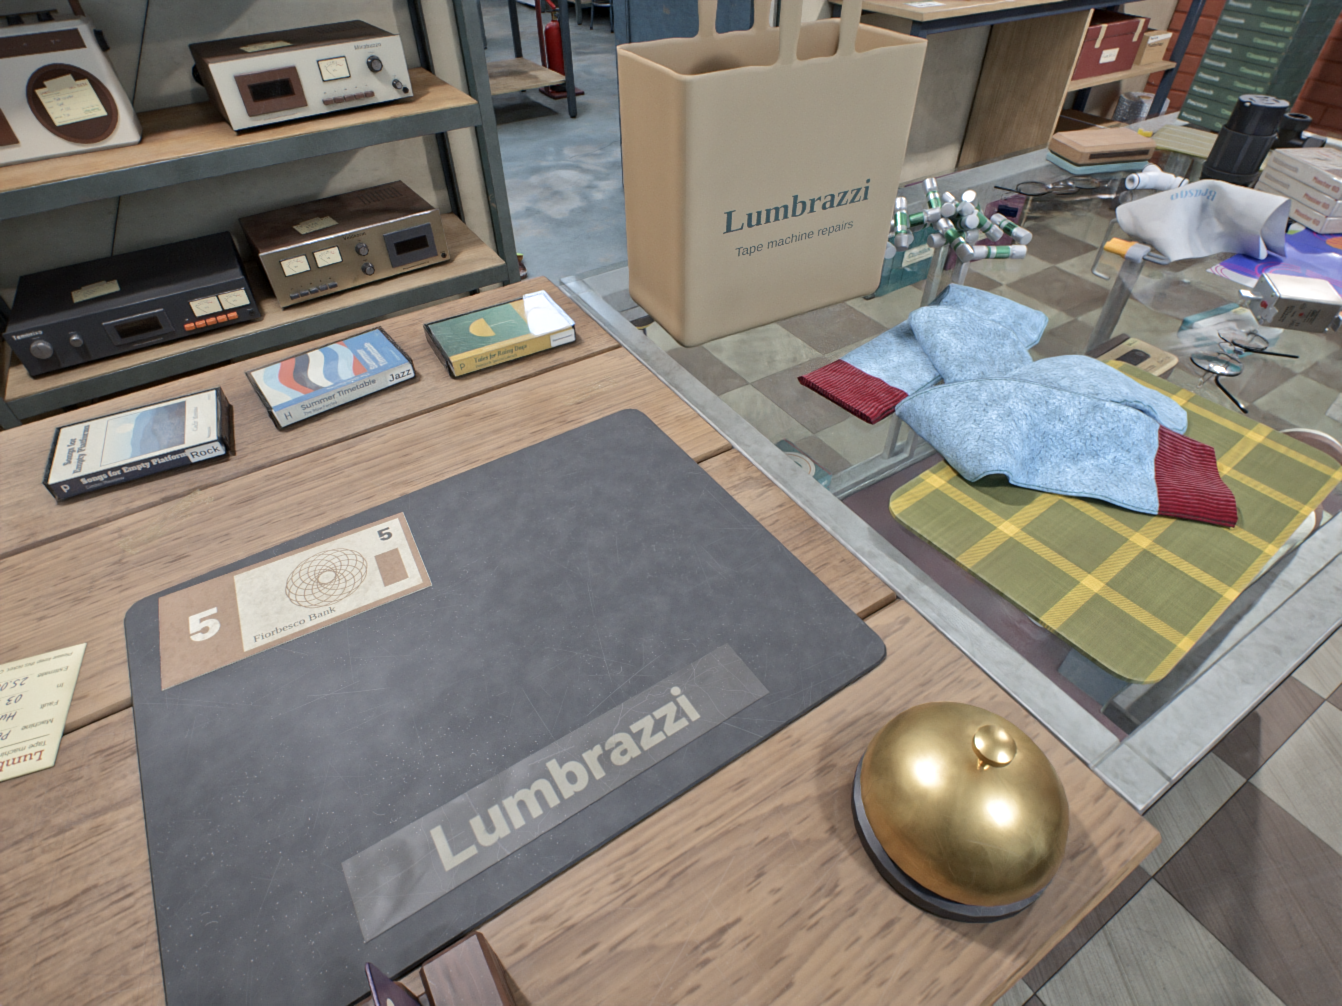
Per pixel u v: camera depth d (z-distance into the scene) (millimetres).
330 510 450
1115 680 832
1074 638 366
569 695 348
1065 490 441
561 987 261
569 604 389
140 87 1469
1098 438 442
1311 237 728
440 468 478
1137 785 320
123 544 431
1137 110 3040
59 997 259
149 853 295
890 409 510
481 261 1732
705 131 474
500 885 285
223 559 421
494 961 245
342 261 1572
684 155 481
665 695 347
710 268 546
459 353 556
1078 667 870
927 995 257
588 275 2759
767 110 487
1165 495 428
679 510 442
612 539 425
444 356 553
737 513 439
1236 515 418
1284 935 1080
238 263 1520
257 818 306
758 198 527
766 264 569
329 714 342
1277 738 1319
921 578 412
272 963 265
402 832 301
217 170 1306
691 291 549
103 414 532
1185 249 681
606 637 373
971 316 543
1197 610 378
